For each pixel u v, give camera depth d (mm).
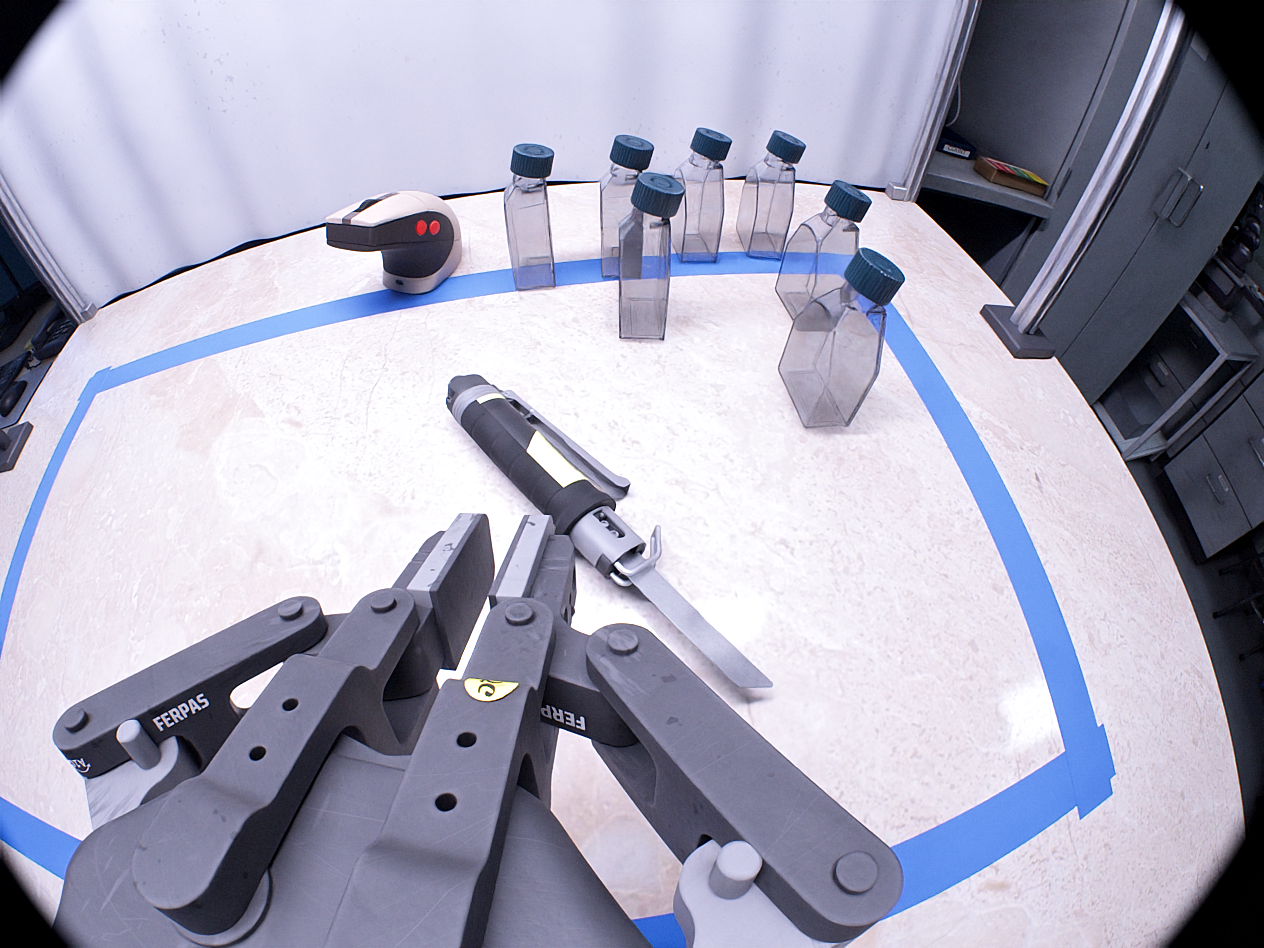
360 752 53
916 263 392
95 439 278
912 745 177
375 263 382
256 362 316
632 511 246
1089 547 226
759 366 304
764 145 449
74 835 115
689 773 52
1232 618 925
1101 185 204
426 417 281
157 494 249
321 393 294
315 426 279
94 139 250
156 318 371
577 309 335
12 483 251
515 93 376
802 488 254
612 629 78
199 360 323
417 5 280
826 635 209
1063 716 172
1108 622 197
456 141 403
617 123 408
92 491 248
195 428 281
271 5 235
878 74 365
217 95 282
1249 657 813
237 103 298
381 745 65
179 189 344
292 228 435
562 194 443
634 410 283
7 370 627
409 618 80
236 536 234
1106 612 201
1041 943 105
